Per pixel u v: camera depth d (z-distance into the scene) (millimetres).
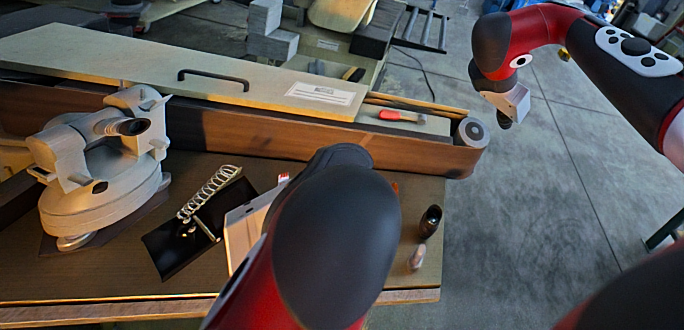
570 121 2535
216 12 1874
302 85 621
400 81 2039
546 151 2031
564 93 2985
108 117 368
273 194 292
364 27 1219
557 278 1282
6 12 1300
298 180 250
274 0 1019
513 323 1068
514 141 1982
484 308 1072
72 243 373
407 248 550
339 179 191
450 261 1163
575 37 354
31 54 451
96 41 514
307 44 1161
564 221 1568
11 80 434
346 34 1249
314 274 147
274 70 626
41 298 344
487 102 2260
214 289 406
